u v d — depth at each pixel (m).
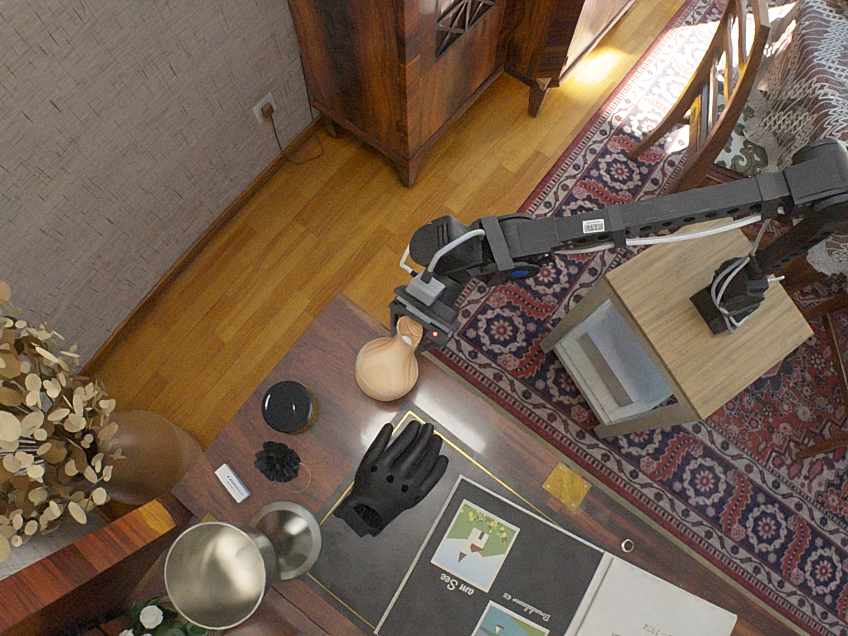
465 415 0.870
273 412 0.818
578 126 1.977
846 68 1.113
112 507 1.558
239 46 1.369
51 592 0.552
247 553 0.627
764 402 1.665
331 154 1.930
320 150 1.935
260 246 1.821
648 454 1.618
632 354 1.457
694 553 1.530
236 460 0.845
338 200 1.874
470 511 0.812
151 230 1.543
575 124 1.979
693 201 0.599
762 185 0.569
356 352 0.900
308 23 1.382
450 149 1.939
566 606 0.770
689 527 1.550
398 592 0.786
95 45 1.003
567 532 0.813
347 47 1.363
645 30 2.136
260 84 1.546
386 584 0.791
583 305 1.250
